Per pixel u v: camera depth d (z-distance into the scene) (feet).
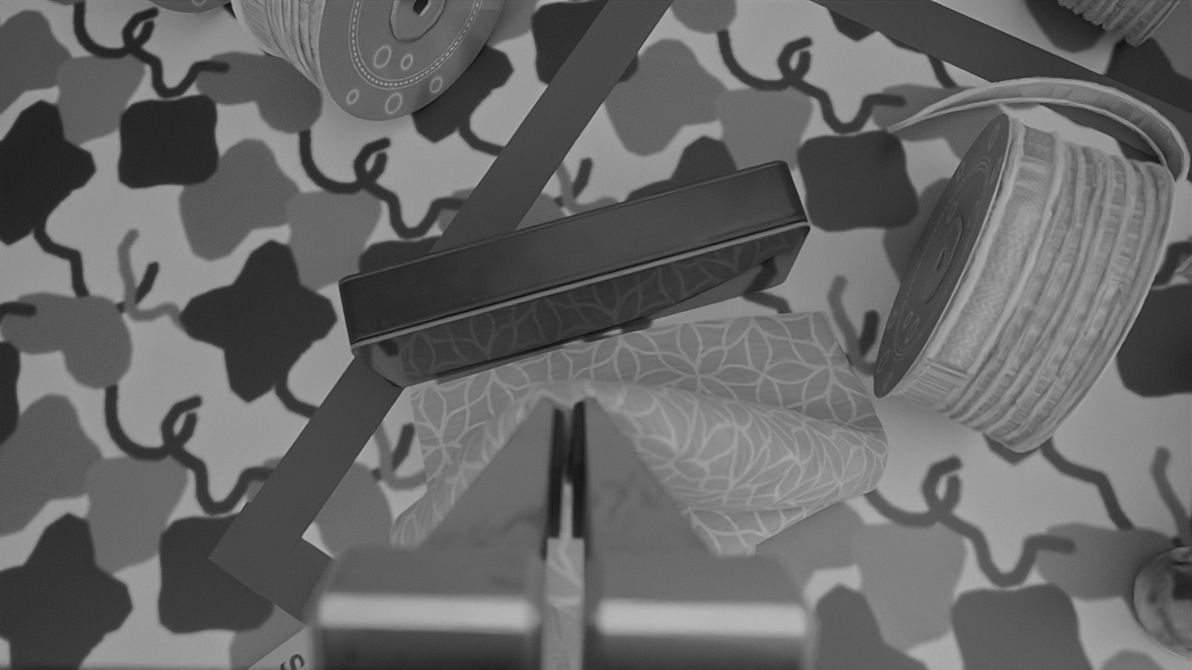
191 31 1.299
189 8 1.232
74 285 1.199
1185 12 1.214
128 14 1.313
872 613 1.028
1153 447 1.060
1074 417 1.075
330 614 0.239
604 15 1.264
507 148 1.216
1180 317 1.100
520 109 1.232
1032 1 1.232
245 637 1.061
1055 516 1.045
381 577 0.253
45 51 1.304
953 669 1.006
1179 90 1.183
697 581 0.256
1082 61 1.203
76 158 1.252
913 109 1.198
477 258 0.953
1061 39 1.214
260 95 1.263
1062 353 0.810
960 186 1.010
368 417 1.124
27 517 1.116
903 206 1.161
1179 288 1.110
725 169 1.190
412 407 1.122
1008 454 1.067
